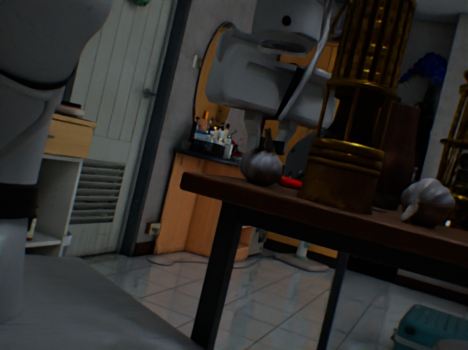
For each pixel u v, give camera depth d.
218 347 2.117
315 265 4.248
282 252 4.715
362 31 0.577
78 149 2.029
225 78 0.612
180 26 3.231
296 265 4.225
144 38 3.069
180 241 3.775
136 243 3.301
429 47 4.854
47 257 0.819
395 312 3.454
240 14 3.949
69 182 2.098
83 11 0.480
